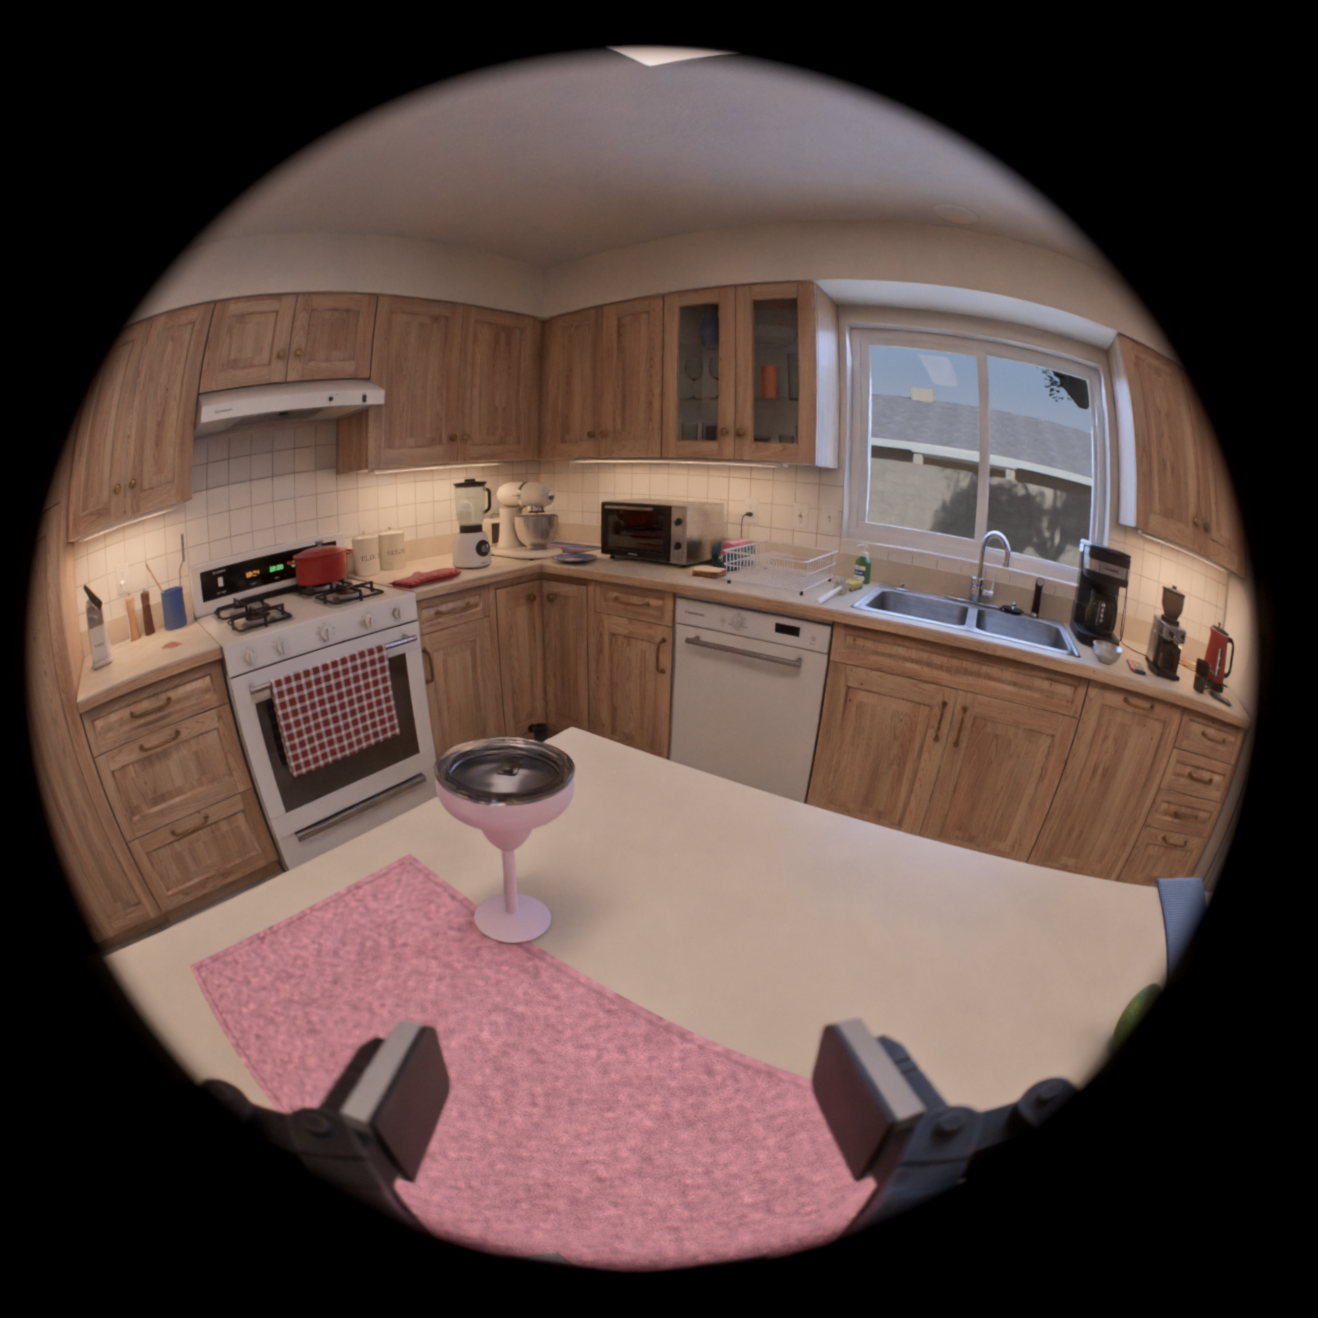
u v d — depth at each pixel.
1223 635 0.961
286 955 0.394
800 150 0.989
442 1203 0.180
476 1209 0.183
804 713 1.926
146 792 1.107
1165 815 1.119
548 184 1.338
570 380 2.430
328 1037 0.317
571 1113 0.293
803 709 1.924
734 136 0.965
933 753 1.668
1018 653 1.395
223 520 1.677
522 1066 0.334
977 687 1.530
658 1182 0.230
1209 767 0.954
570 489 3.009
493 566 2.328
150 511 1.230
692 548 2.293
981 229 1.139
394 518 2.402
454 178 1.169
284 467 1.857
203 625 1.522
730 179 1.288
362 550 2.150
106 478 0.952
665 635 2.170
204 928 0.387
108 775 0.964
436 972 0.420
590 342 2.305
